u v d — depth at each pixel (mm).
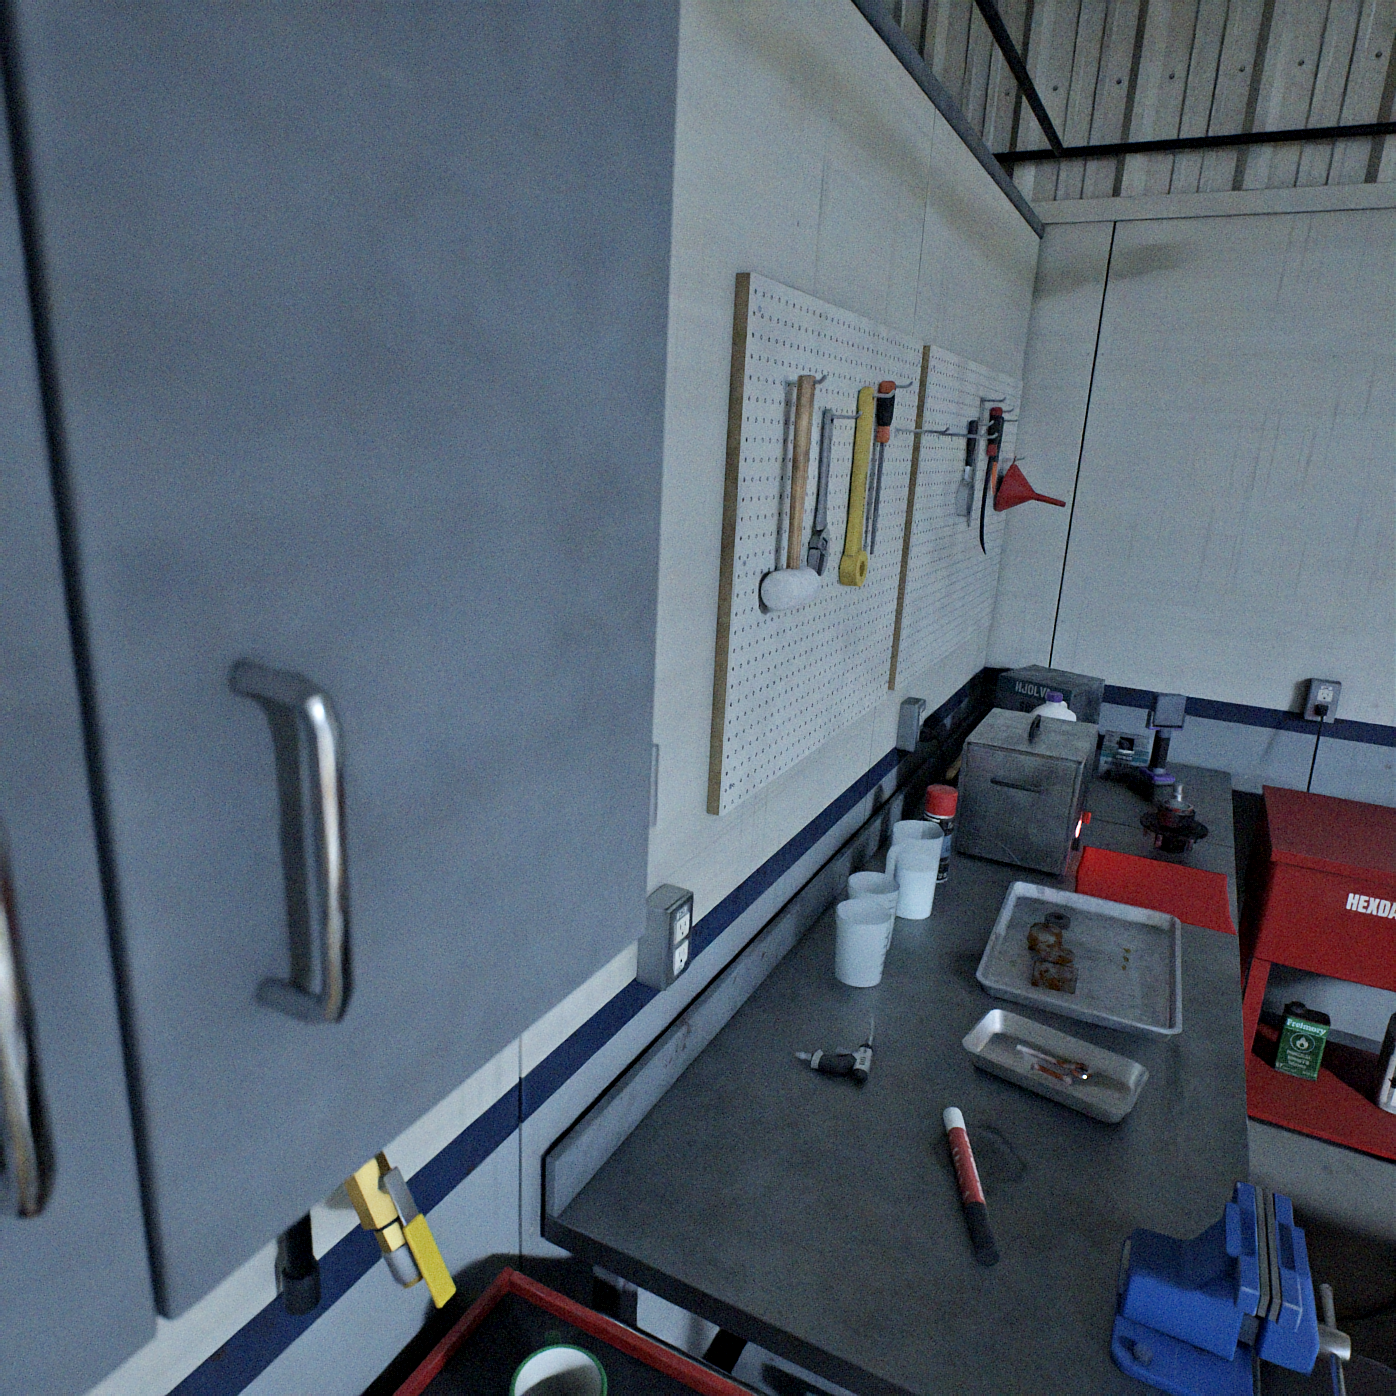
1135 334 2802
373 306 322
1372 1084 2570
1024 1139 1304
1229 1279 962
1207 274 2692
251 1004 324
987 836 2152
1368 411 2591
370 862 363
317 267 300
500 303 376
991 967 1725
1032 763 2072
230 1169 327
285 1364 810
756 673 1405
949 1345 999
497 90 356
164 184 254
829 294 1484
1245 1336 985
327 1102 363
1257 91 2548
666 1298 1077
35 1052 222
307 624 319
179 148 256
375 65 307
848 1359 980
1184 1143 1312
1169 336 2765
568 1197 1150
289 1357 813
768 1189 1195
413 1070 405
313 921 342
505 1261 1099
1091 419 2902
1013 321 2714
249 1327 767
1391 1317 2125
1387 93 2437
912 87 1663
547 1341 876
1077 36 2717
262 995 323
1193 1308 985
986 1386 958
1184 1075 1457
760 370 1251
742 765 1415
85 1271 285
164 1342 696
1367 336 2558
